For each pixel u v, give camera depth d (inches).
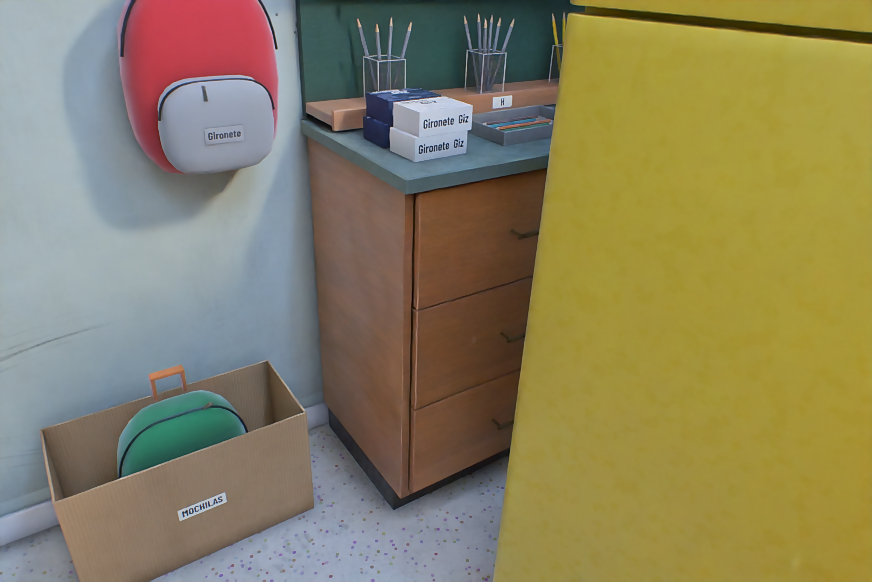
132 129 48.60
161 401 52.78
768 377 28.59
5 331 49.53
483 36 57.23
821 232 25.28
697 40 25.59
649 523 35.52
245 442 53.39
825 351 26.74
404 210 44.75
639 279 30.75
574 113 29.82
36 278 49.19
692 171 27.48
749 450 30.36
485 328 53.83
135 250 52.54
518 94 60.24
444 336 51.40
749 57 24.69
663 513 34.70
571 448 37.07
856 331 25.75
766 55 24.32
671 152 27.74
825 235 25.23
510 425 59.44
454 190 45.60
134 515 50.21
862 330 25.61
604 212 30.64
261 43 45.10
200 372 60.79
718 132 26.30
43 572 54.21
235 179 54.79
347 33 54.15
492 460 67.54
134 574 52.63
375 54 56.39
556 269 33.42
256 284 60.21
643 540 36.20
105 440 56.24
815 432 28.17
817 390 27.49
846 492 28.25
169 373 52.04
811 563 30.45
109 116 47.36
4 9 41.36
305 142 56.99
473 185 46.41
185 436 51.40
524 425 38.71
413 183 42.72
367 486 64.14
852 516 28.46
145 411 51.61
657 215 29.10
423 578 55.11
